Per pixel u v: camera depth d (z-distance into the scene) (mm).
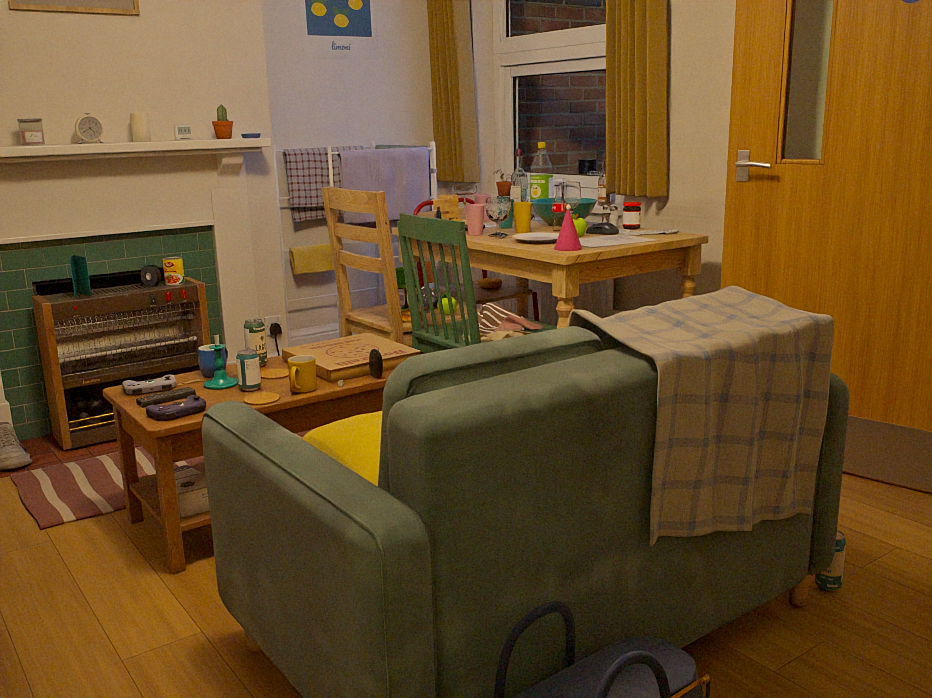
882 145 2652
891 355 2761
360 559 1353
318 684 1581
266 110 3753
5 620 2188
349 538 1375
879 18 2586
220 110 3534
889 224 2685
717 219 3355
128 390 2544
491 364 1559
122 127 3425
